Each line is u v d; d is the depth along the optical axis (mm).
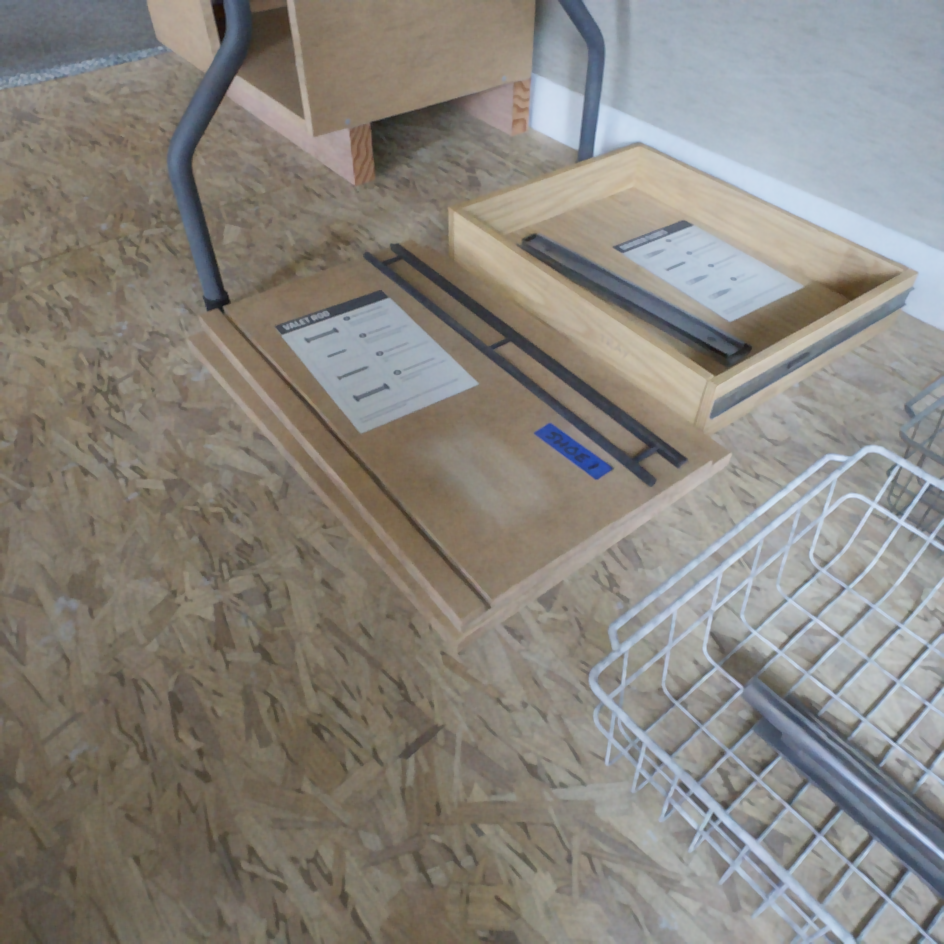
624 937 475
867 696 590
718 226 1073
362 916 482
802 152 989
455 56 1168
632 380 835
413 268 952
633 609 511
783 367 804
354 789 537
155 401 828
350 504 700
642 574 670
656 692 591
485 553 637
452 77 1186
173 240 1070
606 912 485
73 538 694
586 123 1131
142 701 583
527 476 701
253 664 606
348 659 609
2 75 1504
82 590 654
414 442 731
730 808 527
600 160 1094
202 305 958
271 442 782
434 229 1098
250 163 1246
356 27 1047
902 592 659
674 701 580
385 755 554
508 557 635
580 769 548
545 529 656
